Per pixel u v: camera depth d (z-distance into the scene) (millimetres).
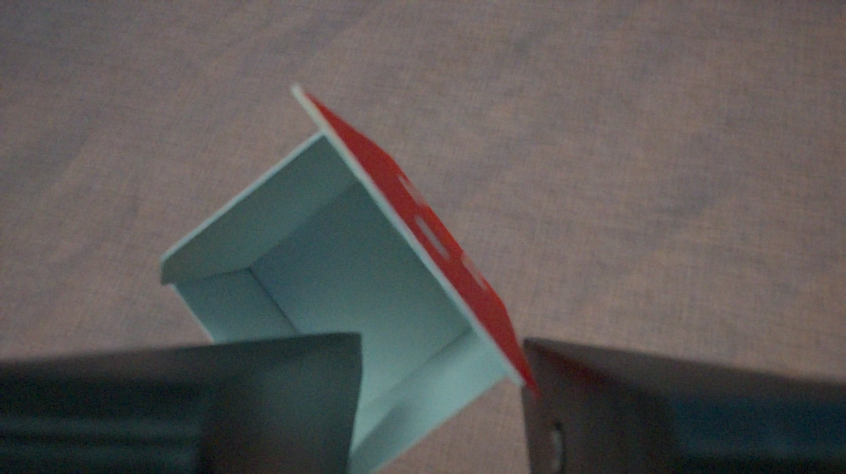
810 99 455
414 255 190
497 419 383
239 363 65
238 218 130
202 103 529
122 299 454
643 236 424
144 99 539
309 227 191
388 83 513
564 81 491
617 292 409
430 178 466
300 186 143
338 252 191
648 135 459
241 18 569
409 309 190
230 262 166
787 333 383
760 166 436
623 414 61
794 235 411
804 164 433
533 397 121
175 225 477
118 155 515
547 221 438
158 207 486
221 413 51
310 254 191
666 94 473
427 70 513
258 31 559
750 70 473
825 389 57
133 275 462
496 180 458
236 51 551
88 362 62
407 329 190
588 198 442
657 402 52
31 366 57
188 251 126
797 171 431
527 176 457
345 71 524
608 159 454
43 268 475
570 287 414
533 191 450
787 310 390
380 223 190
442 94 500
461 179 463
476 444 378
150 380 51
